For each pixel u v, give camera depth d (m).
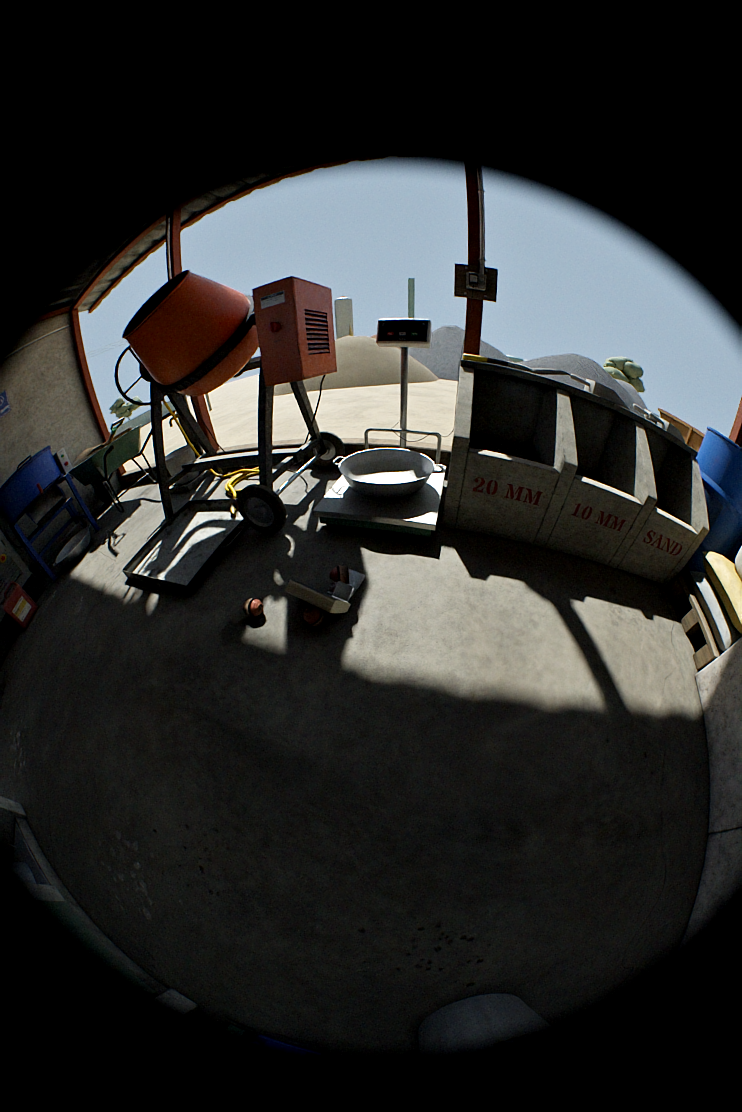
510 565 0.996
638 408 0.707
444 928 0.316
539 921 0.283
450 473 0.939
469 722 0.647
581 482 0.784
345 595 0.886
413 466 1.209
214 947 0.215
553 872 0.370
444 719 0.655
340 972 0.227
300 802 0.527
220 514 1.289
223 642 0.801
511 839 0.450
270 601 0.903
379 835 0.482
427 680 0.724
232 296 0.482
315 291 0.526
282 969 0.212
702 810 0.304
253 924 0.299
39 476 0.706
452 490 0.994
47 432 0.806
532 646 0.776
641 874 0.271
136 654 0.760
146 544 1.112
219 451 1.654
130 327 0.362
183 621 0.854
